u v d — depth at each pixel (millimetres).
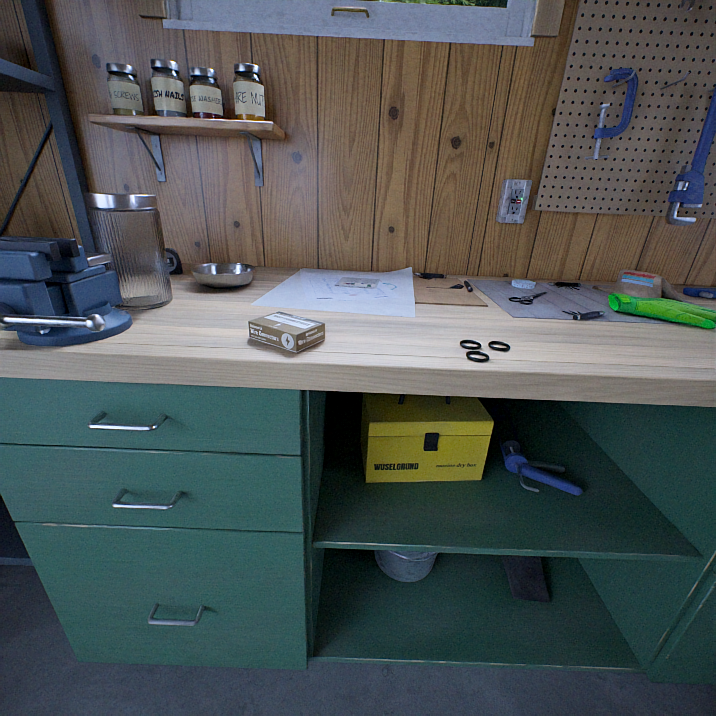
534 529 781
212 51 937
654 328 730
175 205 1086
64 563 718
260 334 571
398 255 1138
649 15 880
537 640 924
